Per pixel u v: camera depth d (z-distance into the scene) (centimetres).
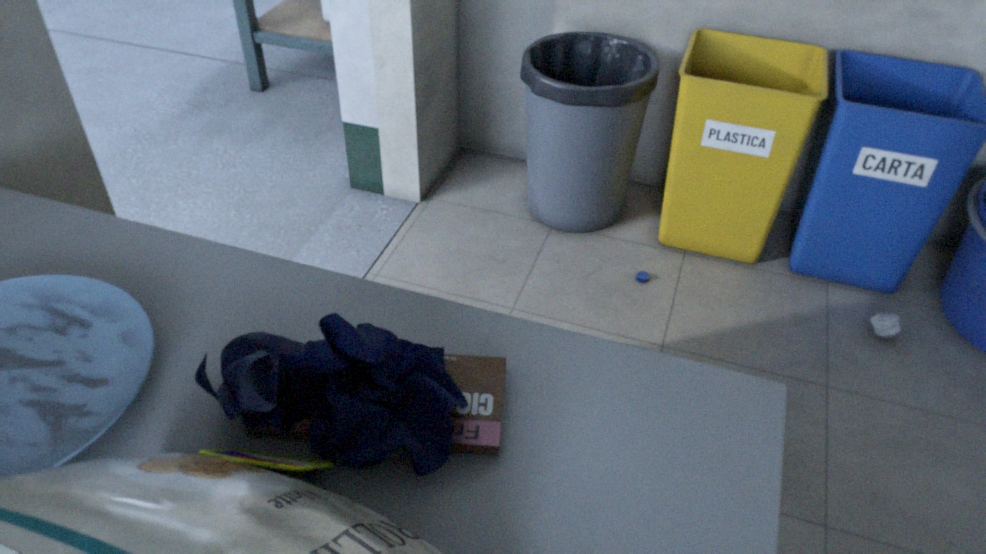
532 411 49.2
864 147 149.5
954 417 143.5
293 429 46.4
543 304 166.2
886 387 149.1
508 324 55.3
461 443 45.9
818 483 131.9
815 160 165.9
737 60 172.1
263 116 228.3
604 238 184.6
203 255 60.9
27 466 43.8
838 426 141.5
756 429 48.3
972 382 150.3
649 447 47.1
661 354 53.2
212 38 271.5
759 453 46.9
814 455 136.4
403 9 162.1
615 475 45.5
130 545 28.2
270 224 187.0
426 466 43.8
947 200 151.1
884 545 122.9
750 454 46.8
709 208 171.2
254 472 36.2
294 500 33.4
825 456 136.3
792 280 173.6
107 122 224.5
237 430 47.7
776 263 178.2
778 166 158.6
